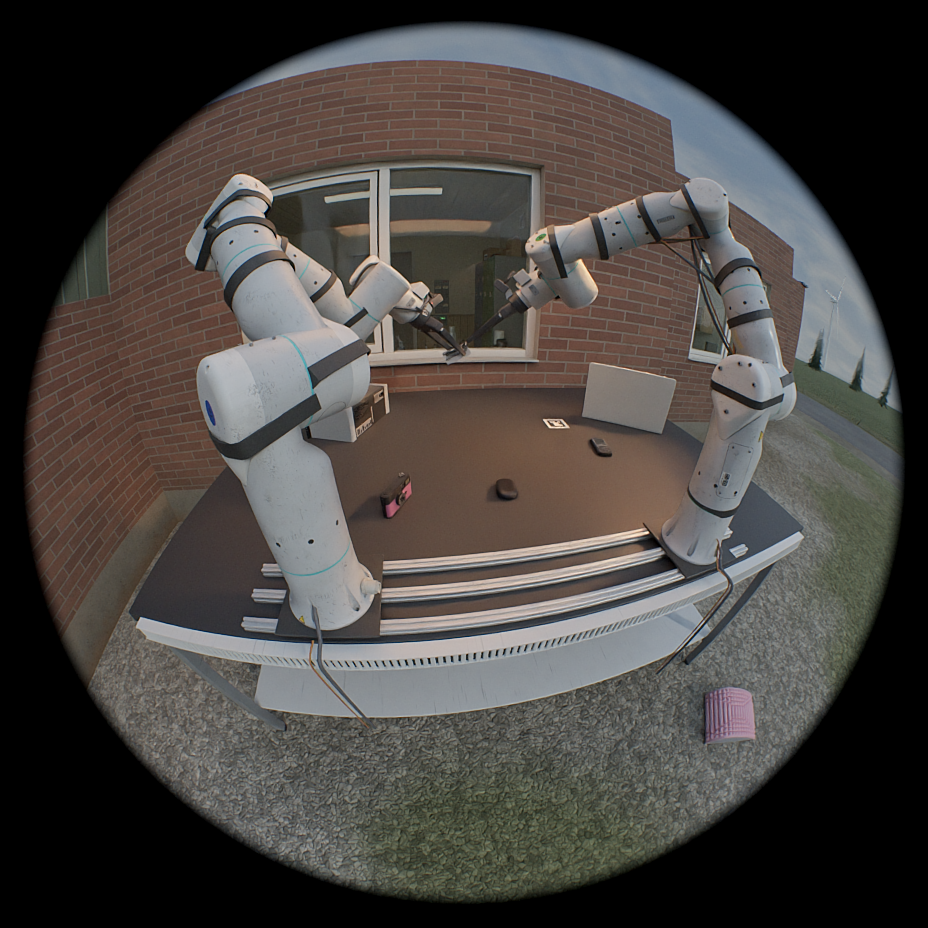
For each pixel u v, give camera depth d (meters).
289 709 0.765
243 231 0.297
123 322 1.065
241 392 0.250
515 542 0.664
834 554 1.360
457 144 1.020
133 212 0.732
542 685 0.908
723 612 1.264
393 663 0.442
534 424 1.216
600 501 0.786
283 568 0.393
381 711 0.818
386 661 0.436
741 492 0.460
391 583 0.563
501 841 0.523
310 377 0.312
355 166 1.053
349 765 0.764
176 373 1.339
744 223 1.751
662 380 1.048
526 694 0.882
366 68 0.668
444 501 0.789
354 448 1.033
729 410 0.421
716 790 0.485
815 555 1.422
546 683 0.913
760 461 2.765
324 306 0.580
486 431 1.152
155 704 0.693
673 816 0.463
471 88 0.823
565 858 0.428
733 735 0.625
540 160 1.092
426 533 0.687
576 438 1.114
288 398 0.294
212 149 0.727
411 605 0.522
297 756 0.750
